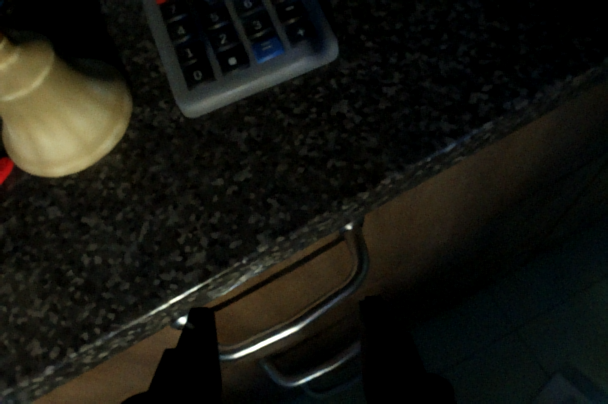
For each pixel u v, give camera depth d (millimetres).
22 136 292
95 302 270
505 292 1072
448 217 463
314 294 458
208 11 318
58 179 304
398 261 506
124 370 376
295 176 282
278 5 312
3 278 284
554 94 284
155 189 292
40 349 265
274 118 299
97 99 299
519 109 279
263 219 274
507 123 286
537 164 460
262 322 449
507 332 1042
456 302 959
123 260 277
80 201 296
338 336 674
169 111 312
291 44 299
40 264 284
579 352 1008
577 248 1085
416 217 417
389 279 551
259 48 300
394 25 312
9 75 264
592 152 521
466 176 393
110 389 396
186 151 299
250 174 286
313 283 429
